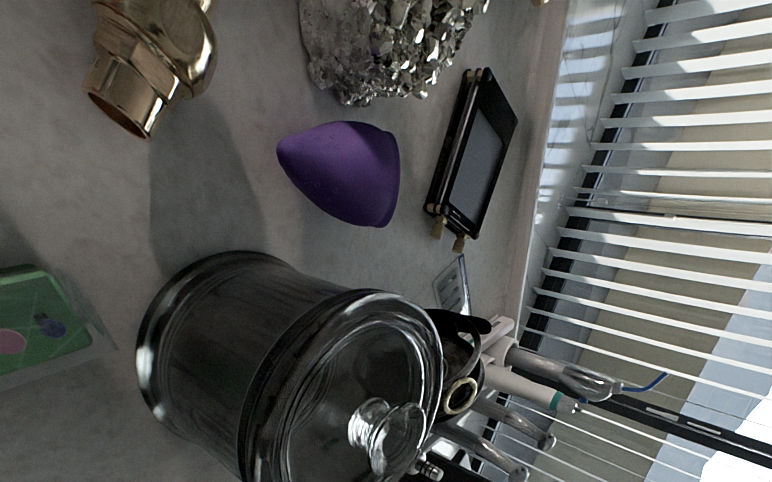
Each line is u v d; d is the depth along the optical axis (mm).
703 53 3364
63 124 135
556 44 297
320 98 195
